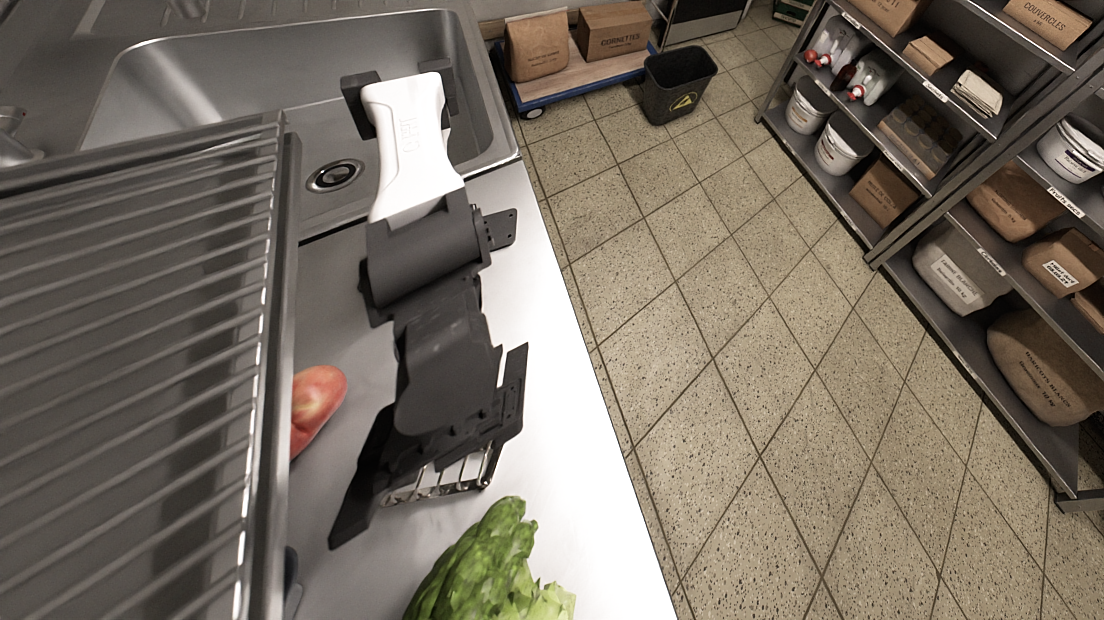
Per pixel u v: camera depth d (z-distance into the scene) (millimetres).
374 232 305
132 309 250
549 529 456
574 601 410
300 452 421
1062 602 1129
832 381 1352
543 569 434
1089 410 1283
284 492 244
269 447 257
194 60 762
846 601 982
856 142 1913
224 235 326
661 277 1409
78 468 206
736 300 1443
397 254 300
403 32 995
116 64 660
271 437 260
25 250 255
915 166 1578
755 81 2530
